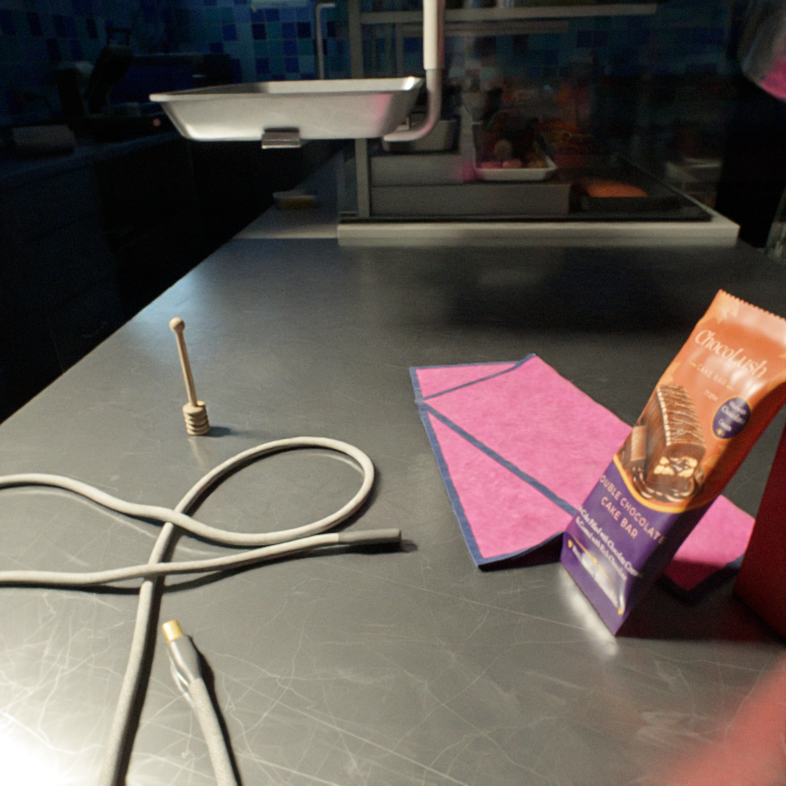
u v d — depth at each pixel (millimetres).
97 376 693
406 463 529
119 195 3584
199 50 4528
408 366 695
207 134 651
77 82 3039
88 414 618
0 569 429
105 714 331
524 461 518
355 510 469
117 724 317
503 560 416
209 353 740
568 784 293
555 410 590
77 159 2419
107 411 622
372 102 614
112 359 732
